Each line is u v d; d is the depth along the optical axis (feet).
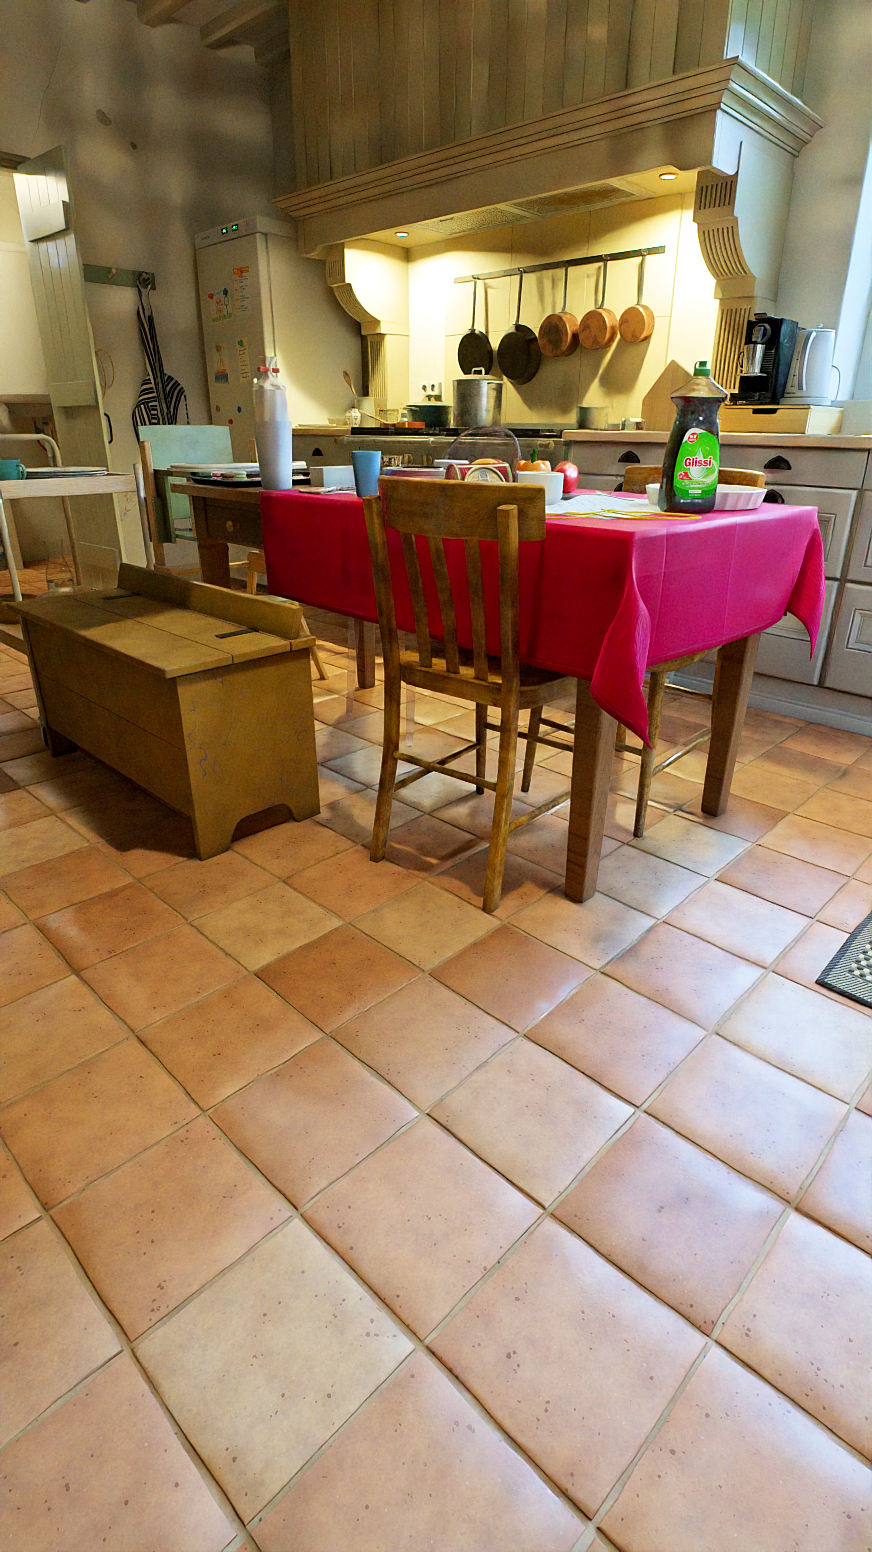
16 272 15.161
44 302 12.384
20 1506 2.256
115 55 12.205
